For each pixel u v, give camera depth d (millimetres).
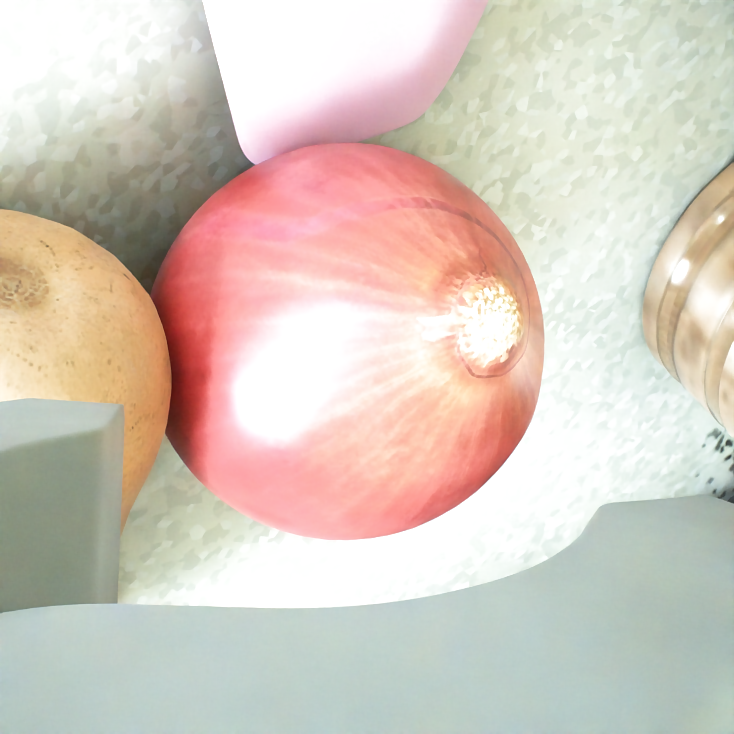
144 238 359
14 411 207
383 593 471
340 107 347
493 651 143
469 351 307
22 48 319
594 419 472
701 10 400
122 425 223
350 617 147
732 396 430
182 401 327
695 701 138
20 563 187
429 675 139
